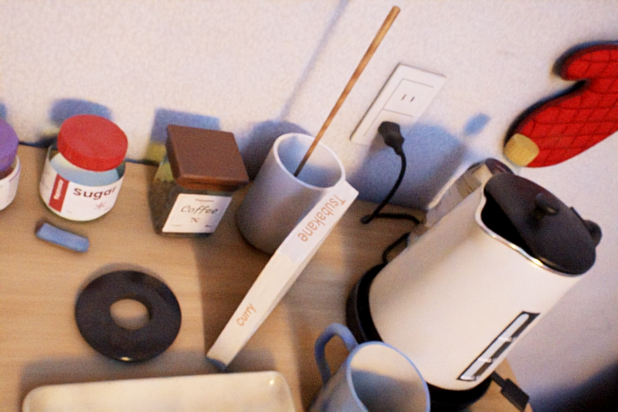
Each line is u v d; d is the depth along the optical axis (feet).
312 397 1.882
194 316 1.915
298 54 2.105
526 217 1.783
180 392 1.686
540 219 1.799
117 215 2.054
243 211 2.218
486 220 2.151
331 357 2.046
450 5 2.099
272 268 1.540
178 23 1.917
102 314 1.744
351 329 2.138
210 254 2.115
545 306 1.822
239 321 1.688
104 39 1.905
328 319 2.154
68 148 1.779
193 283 1.999
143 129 2.203
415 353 1.981
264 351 1.942
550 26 2.274
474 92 2.441
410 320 1.965
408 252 2.068
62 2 1.790
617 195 3.259
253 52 2.058
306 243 1.563
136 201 2.133
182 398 1.685
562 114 2.516
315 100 2.280
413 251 2.033
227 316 1.970
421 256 1.968
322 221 1.651
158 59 1.998
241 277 2.107
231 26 1.965
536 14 2.216
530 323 1.865
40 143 2.153
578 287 4.002
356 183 2.705
